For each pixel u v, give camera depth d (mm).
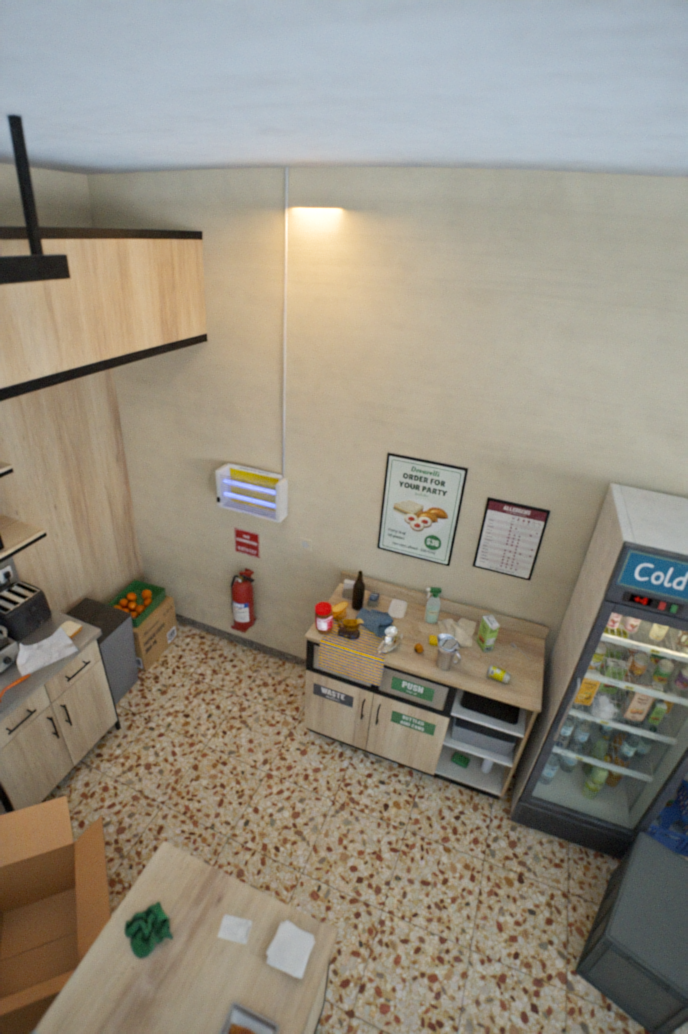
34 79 1054
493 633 2715
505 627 2946
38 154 2061
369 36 795
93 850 2129
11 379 1845
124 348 2354
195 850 2611
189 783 2955
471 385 2475
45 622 2845
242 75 1022
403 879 2528
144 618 3624
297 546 3356
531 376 2346
